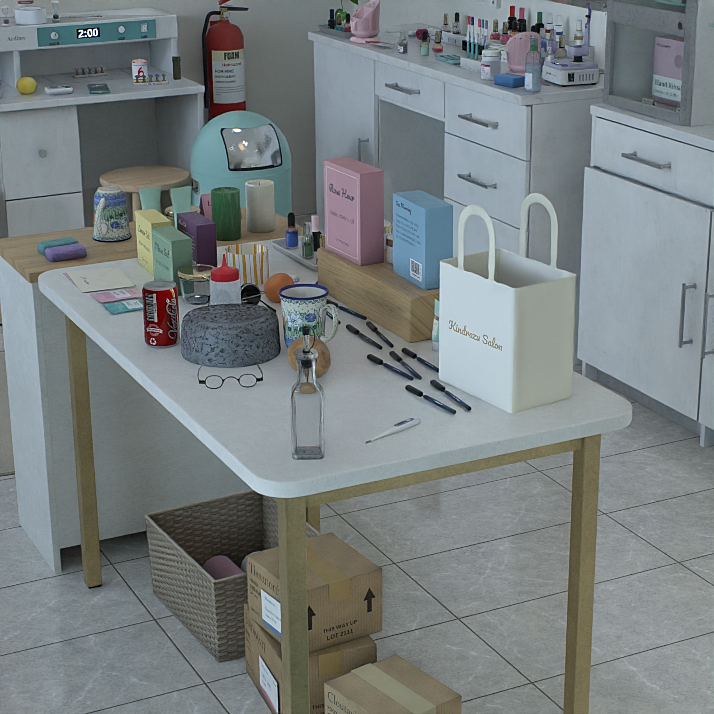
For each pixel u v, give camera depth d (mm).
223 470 3969
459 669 3415
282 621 2650
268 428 2695
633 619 3612
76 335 3567
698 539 3988
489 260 2715
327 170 3322
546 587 3758
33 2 5847
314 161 6656
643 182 4634
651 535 4011
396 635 3553
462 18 5972
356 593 3182
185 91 5764
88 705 3295
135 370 2987
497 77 4952
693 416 4519
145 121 6238
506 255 2895
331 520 4108
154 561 3686
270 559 3240
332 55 5949
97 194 3815
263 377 2926
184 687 3357
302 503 2569
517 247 4985
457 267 2793
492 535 4019
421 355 3030
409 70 5388
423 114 5807
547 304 2725
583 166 4964
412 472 2582
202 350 2979
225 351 2967
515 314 2690
